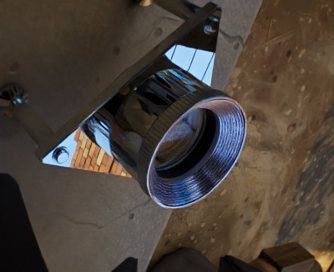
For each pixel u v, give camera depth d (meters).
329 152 2.379
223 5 0.236
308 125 2.129
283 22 1.677
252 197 2.132
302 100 1.998
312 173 2.375
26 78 0.190
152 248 0.300
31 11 0.178
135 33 0.212
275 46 1.714
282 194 2.295
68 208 0.239
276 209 2.330
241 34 0.254
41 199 0.226
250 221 2.229
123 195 0.259
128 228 0.276
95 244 0.265
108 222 0.263
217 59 0.252
